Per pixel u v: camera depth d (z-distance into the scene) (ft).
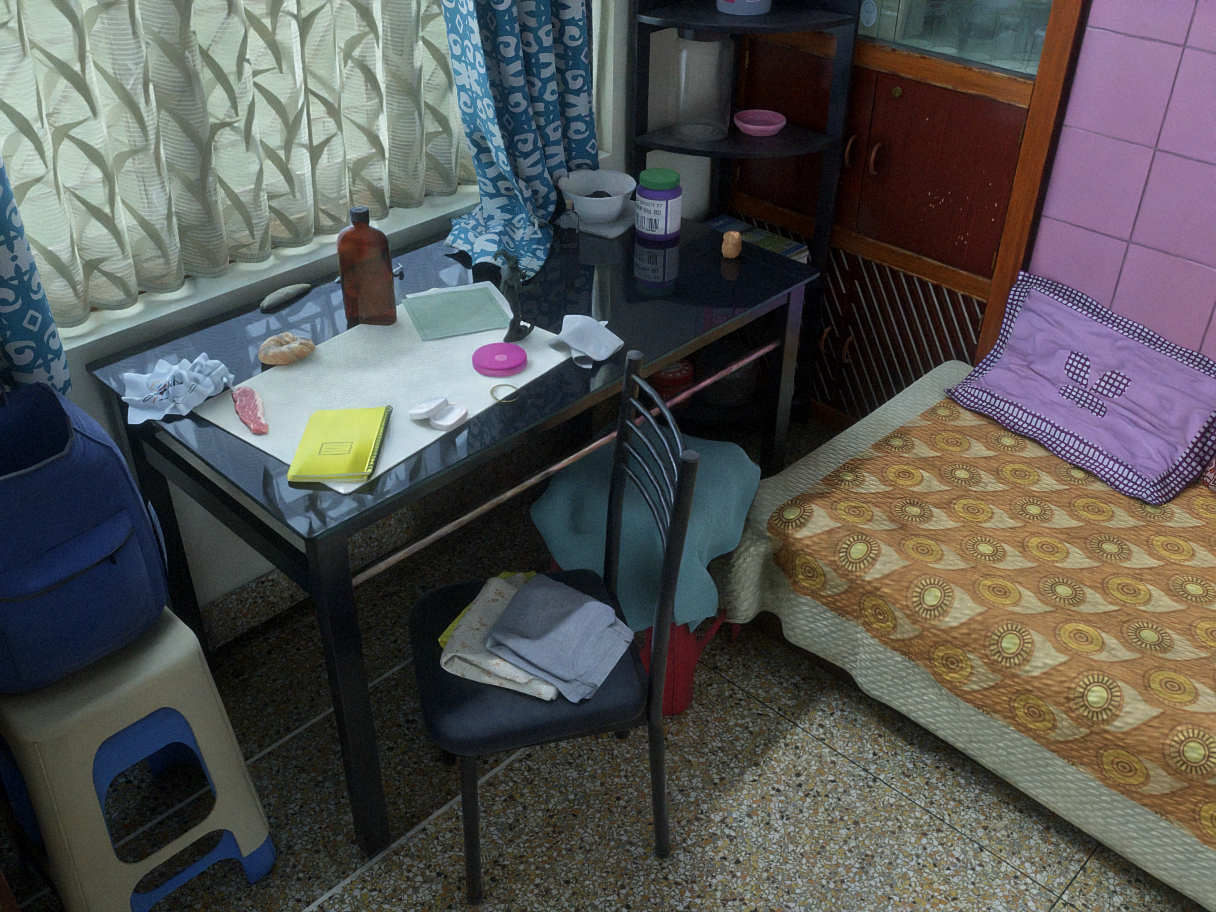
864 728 7.612
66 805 5.515
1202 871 6.256
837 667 7.925
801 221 9.826
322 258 7.503
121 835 6.862
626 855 6.792
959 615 6.822
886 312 9.603
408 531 9.105
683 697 7.662
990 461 8.052
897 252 9.281
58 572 5.163
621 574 7.266
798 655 8.160
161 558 5.891
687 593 6.999
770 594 8.009
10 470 5.435
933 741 7.528
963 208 8.722
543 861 6.752
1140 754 6.218
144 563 5.584
